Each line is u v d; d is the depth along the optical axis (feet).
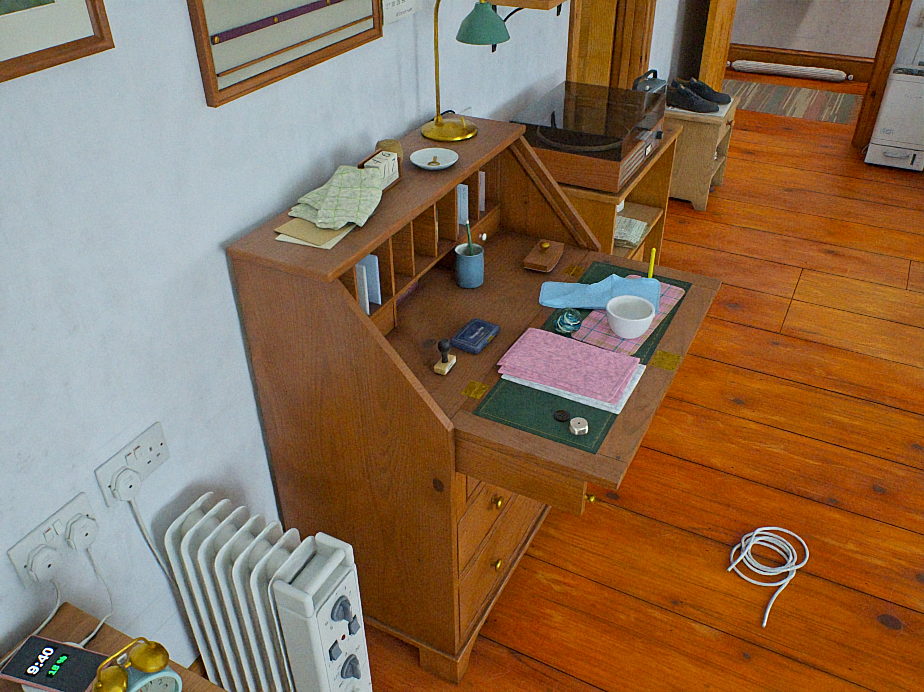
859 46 18.018
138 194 4.181
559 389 5.017
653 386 5.067
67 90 3.665
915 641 6.356
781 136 15.548
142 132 4.101
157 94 4.123
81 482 4.341
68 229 3.860
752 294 10.729
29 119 3.537
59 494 4.228
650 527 7.374
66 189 3.793
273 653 4.953
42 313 3.851
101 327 4.190
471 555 5.678
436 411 4.684
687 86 12.604
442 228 6.175
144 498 4.811
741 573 6.900
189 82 4.291
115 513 4.628
